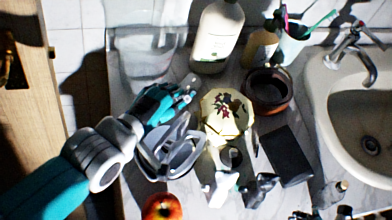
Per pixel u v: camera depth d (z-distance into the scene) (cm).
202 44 73.3
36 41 52.4
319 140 77.9
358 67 92.3
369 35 77.4
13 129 72.0
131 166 65.9
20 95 62.8
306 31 81.7
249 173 70.1
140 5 73.1
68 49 79.3
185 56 83.2
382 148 98.9
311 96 83.1
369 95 102.4
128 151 42.8
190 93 49.6
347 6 87.0
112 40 77.3
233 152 68.8
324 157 75.7
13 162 87.6
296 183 68.8
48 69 58.4
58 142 80.1
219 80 81.3
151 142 66.7
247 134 74.9
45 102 66.1
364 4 87.6
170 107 48.1
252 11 81.8
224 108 69.1
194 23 81.2
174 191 65.0
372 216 109.5
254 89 82.0
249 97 75.2
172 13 77.0
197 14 78.9
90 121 107.6
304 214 57.6
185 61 82.3
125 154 42.7
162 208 56.5
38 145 79.6
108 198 145.6
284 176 69.2
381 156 97.2
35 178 35.9
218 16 67.0
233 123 68.1
